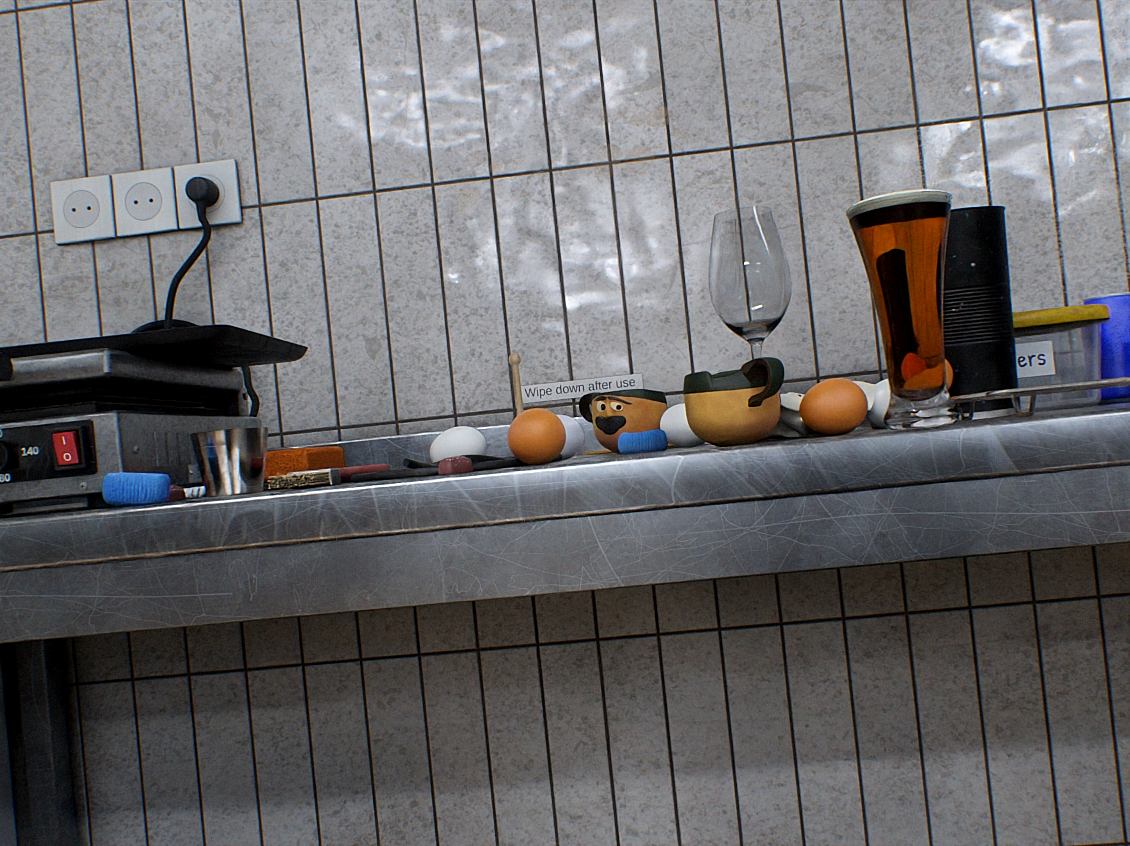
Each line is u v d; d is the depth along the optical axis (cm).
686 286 139.1
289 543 81.8
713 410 84.9
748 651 137.8
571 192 140.5
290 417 143.3
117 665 144.8
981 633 135.4
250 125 144.4
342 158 143.2
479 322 141.3
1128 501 77.1
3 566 83.4
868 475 78.0
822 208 137.8
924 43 137.0
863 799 136.4
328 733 142.3
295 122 143.8
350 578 81.8
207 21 145.0
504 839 140.1
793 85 138.3
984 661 135.3
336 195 143.3
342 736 142.1
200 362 110.8
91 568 83.6
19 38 147.3
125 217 144.7
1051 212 135.4
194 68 145.1
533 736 140.0
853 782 136.5
